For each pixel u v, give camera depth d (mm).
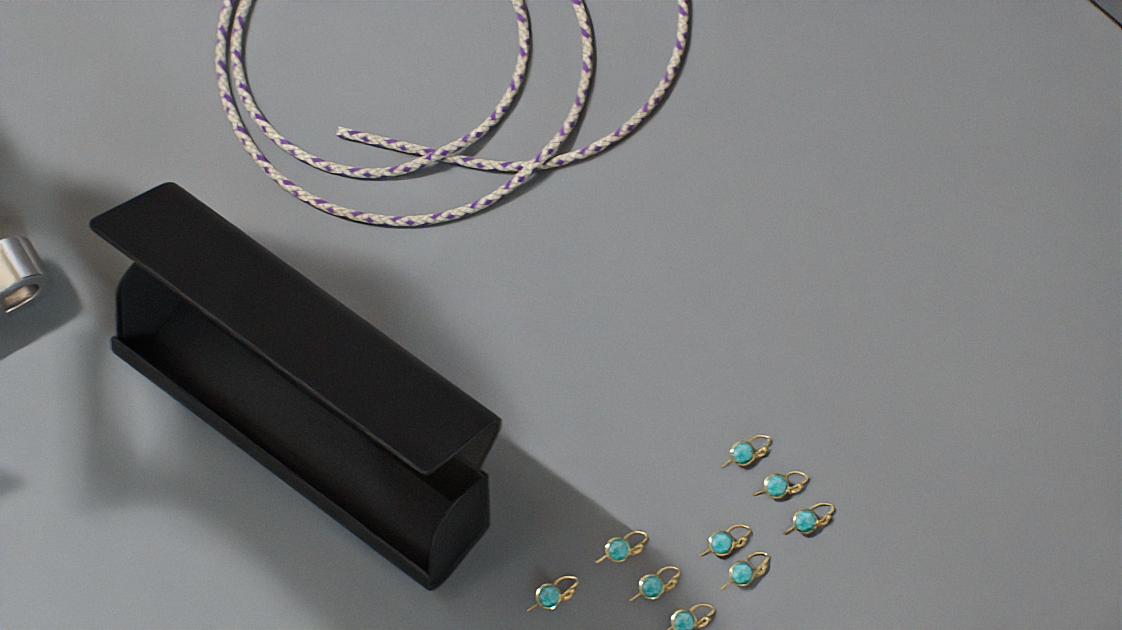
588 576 874
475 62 963
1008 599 868
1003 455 890
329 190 940
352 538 882
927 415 897
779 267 923
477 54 964
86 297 924
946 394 900
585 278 923
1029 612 865
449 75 960
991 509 882
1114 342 908
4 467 896
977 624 864
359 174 939
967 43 962
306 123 953
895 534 878
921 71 957
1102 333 909
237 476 893
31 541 884
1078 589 869
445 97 956
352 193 940
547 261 926
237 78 957
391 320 917
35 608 873
